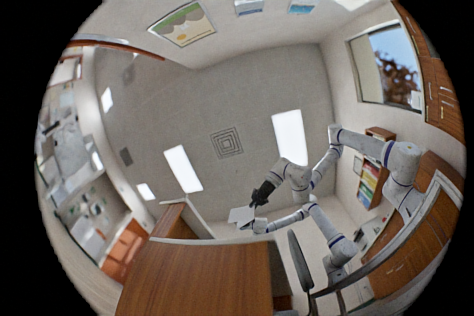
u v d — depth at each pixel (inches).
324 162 31.43
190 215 30.91
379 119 41.16
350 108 62.47
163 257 14.65
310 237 86.35
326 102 80.86
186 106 84.20
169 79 74.54
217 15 24.84
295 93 79.86
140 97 78.26
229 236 110.81
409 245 12.81
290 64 71.10
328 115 84.97
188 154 100.45
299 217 45.77
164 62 67.99
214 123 89.93
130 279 9.21
